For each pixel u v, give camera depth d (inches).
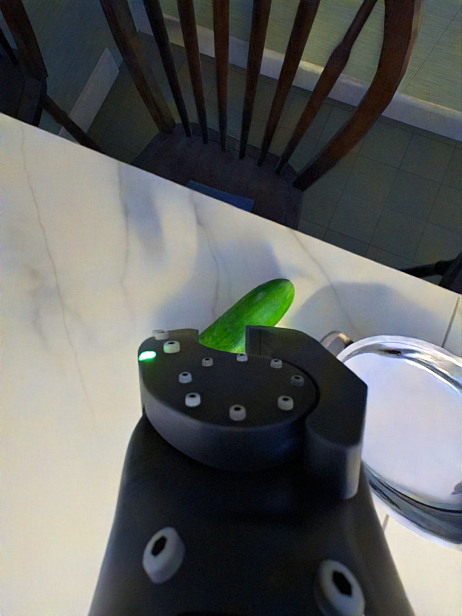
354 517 2.07
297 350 4.00
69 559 9.28
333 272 10.33
